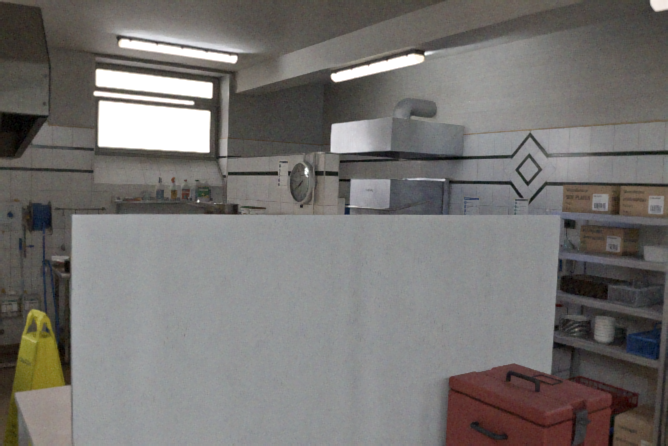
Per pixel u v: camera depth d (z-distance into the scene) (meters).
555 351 4.732
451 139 5.816
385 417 2.026
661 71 4.263
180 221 1.587
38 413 2.349
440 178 6.103
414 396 2.099
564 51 4.943
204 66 7.028
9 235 6.076
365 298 1.954
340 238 1.877
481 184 5.716
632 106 4.454
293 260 1.788
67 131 6.317
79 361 1.465
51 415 2.336
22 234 6.143
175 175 7.109
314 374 1.855
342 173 7.665
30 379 3.721
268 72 6.583
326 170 4.048
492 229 2.269
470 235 2.203
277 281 1.765
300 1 4.432
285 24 5.086
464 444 2.005
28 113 2.438
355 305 1.926
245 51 6.173
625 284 4.182
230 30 5.336
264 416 1.773
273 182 4.646
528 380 1.950
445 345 2.167
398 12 4.629
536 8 3.636
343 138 6.036
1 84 2.375
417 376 2.099
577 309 4.758
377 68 5.141
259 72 6.766
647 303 3.993
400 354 2.050
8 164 6.027
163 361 1.580
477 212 5.758
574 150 4.869
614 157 4.574
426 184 5.908
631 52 4.452
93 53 6.407
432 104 6.196
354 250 1.908
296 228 1.786
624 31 4.495
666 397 3.502
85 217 1.450
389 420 2.038
